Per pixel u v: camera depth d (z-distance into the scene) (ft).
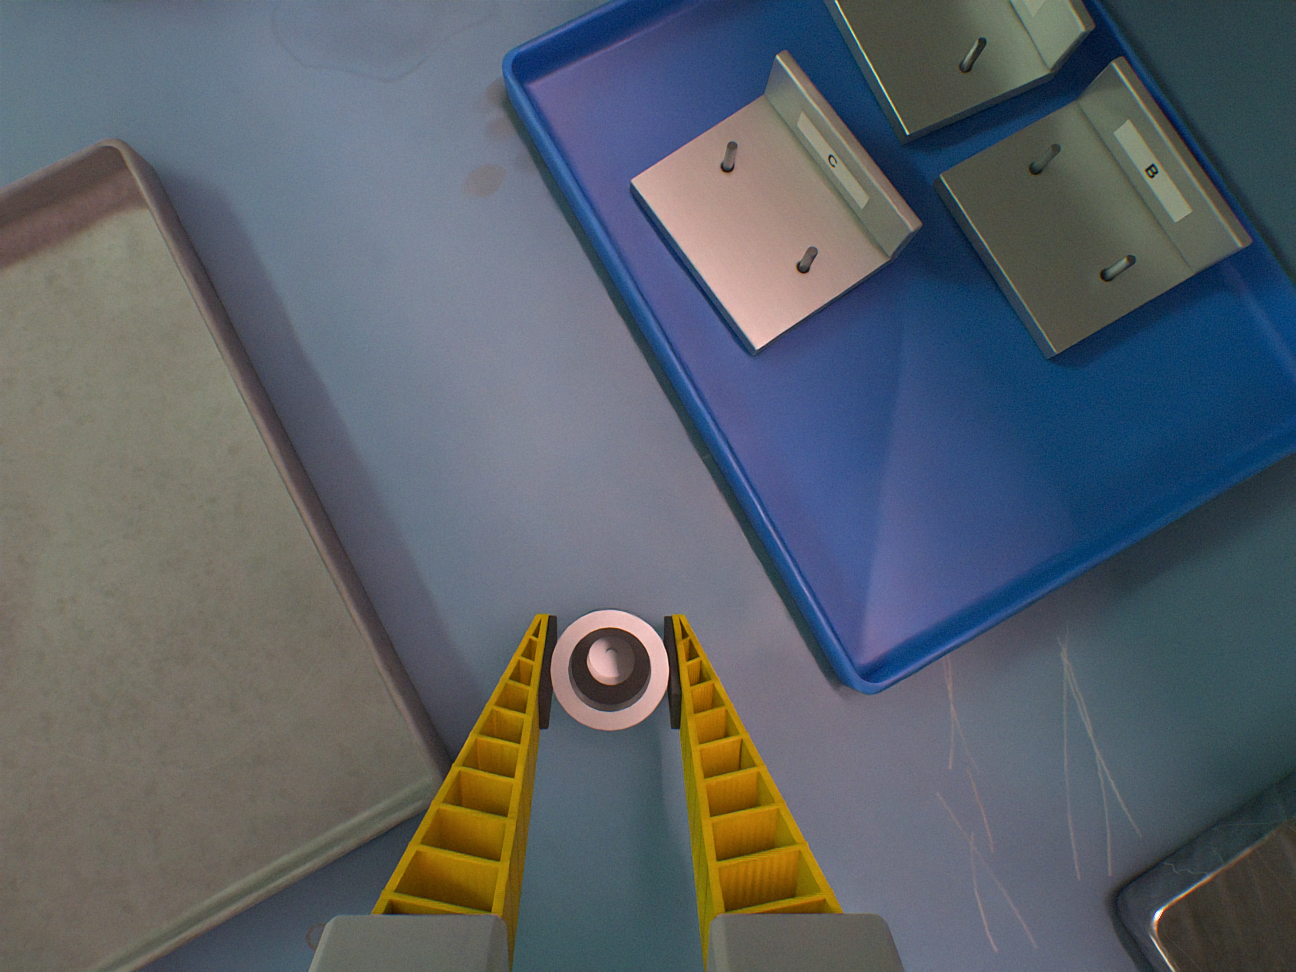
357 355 0.768
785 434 0.751
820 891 0.405
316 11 0.813
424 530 0.747
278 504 0.740
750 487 0.702
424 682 0.730
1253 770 0.725
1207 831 0.711
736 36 0.802
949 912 0.708
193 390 0.753
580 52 0.792
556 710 0.728
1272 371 0.762
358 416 0.760
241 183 0.789
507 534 0.747
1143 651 0.737
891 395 0.756
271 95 0.801
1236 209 0.738
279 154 0.793
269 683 0.719
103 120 0.797
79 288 0.765
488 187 0.790
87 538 0.735
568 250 0.782
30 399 0.751
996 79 0.773
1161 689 0.733
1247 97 0.807
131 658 0.721
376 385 0.764
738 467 0.703
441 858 0.426
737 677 0.732
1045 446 0.751
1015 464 0.749
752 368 0.759
